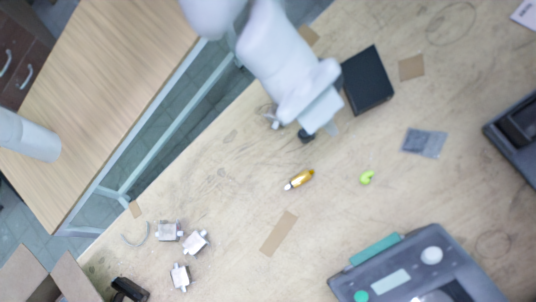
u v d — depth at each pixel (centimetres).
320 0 132.7
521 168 52.5
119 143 84.9
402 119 60.0
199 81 159.0
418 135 59.0
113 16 79.8
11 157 101.1
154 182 83.7
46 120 93.2
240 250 76.8
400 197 62.0
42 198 98.0
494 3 52.0
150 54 77.1
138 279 89.9
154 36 76.1
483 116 55.0
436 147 58.5
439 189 59.2
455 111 56.5
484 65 53.9
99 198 193.9
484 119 55.0
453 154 57.6
